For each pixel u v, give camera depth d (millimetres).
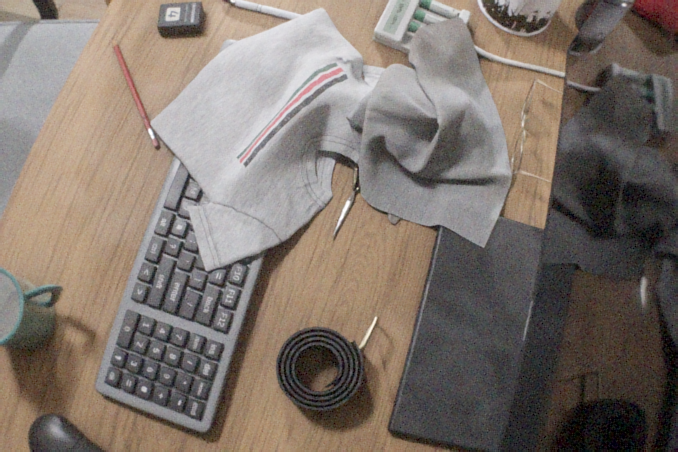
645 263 323
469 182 673
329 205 657
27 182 643
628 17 430
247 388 598
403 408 588
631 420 282
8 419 565
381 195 654
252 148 623
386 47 718
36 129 957
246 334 613
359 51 714
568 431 356
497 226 648
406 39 715
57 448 529
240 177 616
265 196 623
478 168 671
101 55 694
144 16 713
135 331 592
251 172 616
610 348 337
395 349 619
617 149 408
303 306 625
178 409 564
